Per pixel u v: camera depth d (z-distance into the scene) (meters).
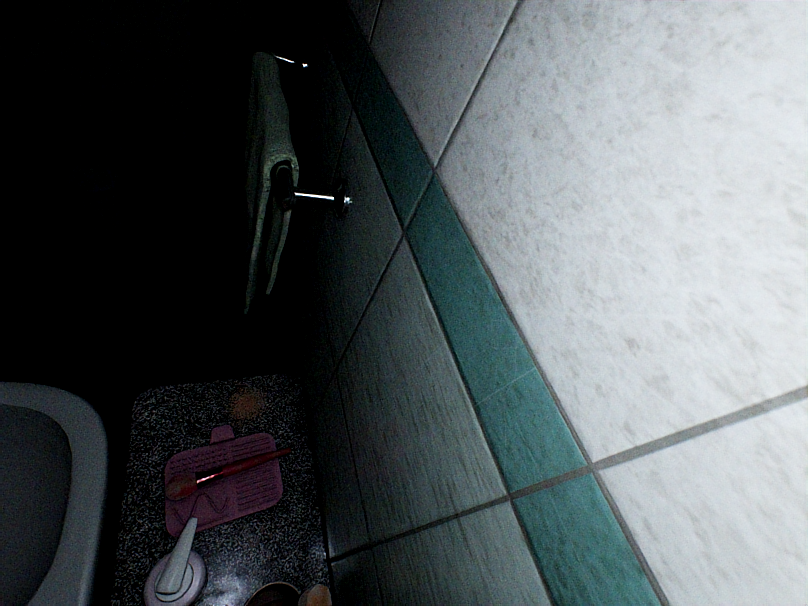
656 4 0.126
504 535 0.197
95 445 0.466
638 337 0.133
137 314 1.415
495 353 0.202
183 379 1.335
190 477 0.494
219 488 0.516
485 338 0.209
